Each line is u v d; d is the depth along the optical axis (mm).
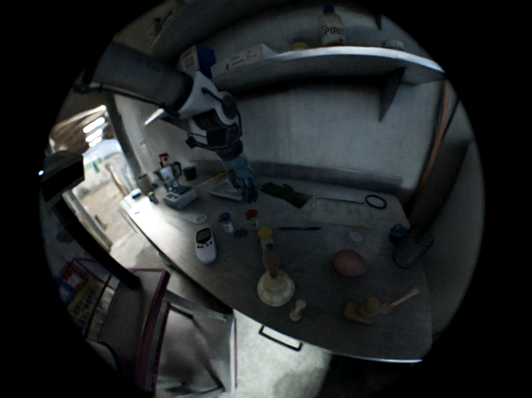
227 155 269
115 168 2852
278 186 613
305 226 404
